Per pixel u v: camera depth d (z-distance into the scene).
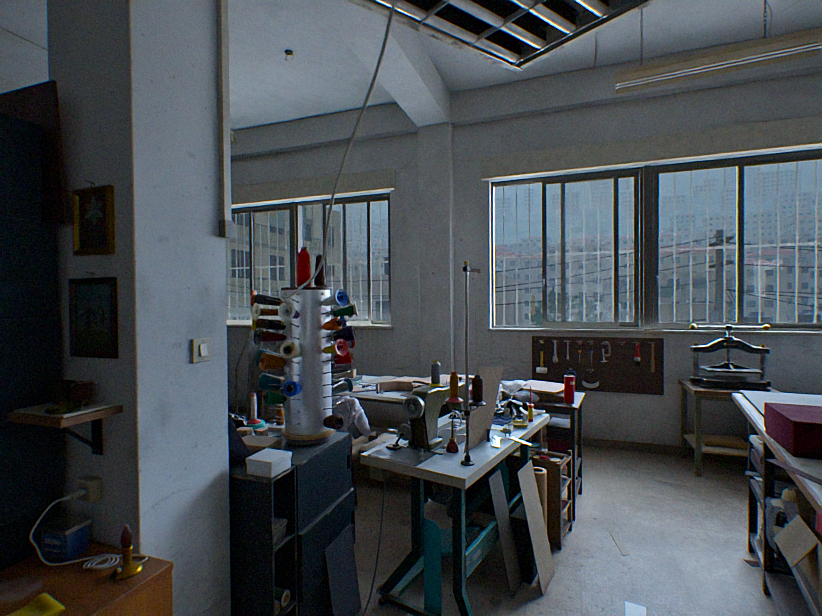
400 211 5.068
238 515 1.642
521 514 2.332
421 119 4.638
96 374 1.342
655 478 3.601
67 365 1.386
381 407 5.193
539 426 2.542
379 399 3.361
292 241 5.609
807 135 3.709
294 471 1.721
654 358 4.183
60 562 1.230
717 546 2.606
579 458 3.289
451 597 2.176
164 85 1.380
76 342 1.358
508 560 2.207
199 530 1.505
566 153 4.360
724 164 4.048
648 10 3.415
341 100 4.884
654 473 3.712
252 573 1.624
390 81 3.836
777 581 2.090
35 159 1.299
